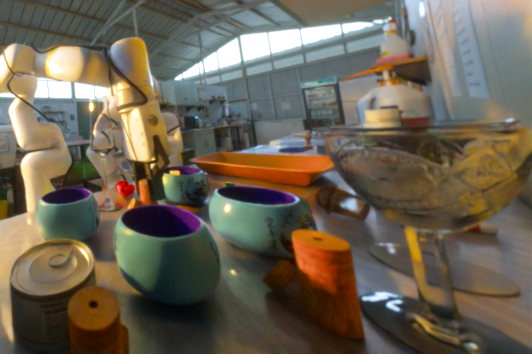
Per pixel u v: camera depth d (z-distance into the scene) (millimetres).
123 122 395
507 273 194
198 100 5419
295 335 156
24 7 4481
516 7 247
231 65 7814
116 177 693
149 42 6816
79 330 111
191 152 4082
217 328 166
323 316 158
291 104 6335
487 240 241
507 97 313
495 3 292
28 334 165
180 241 187
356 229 284
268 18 6014
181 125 4173
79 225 294
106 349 108
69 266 201
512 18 259
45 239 305
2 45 5273
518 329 147
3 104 5728
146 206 273
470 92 479
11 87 648
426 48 1017
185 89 4592
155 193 356
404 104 836
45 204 314
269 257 243
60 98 6712
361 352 141
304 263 168
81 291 136
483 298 172
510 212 294
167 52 7711
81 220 297
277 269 186
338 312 153
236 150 5211
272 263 233
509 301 168
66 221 292
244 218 247
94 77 414
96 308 122
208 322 172
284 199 281
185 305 189
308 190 439
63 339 162
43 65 552
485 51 356
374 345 145
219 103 6011
